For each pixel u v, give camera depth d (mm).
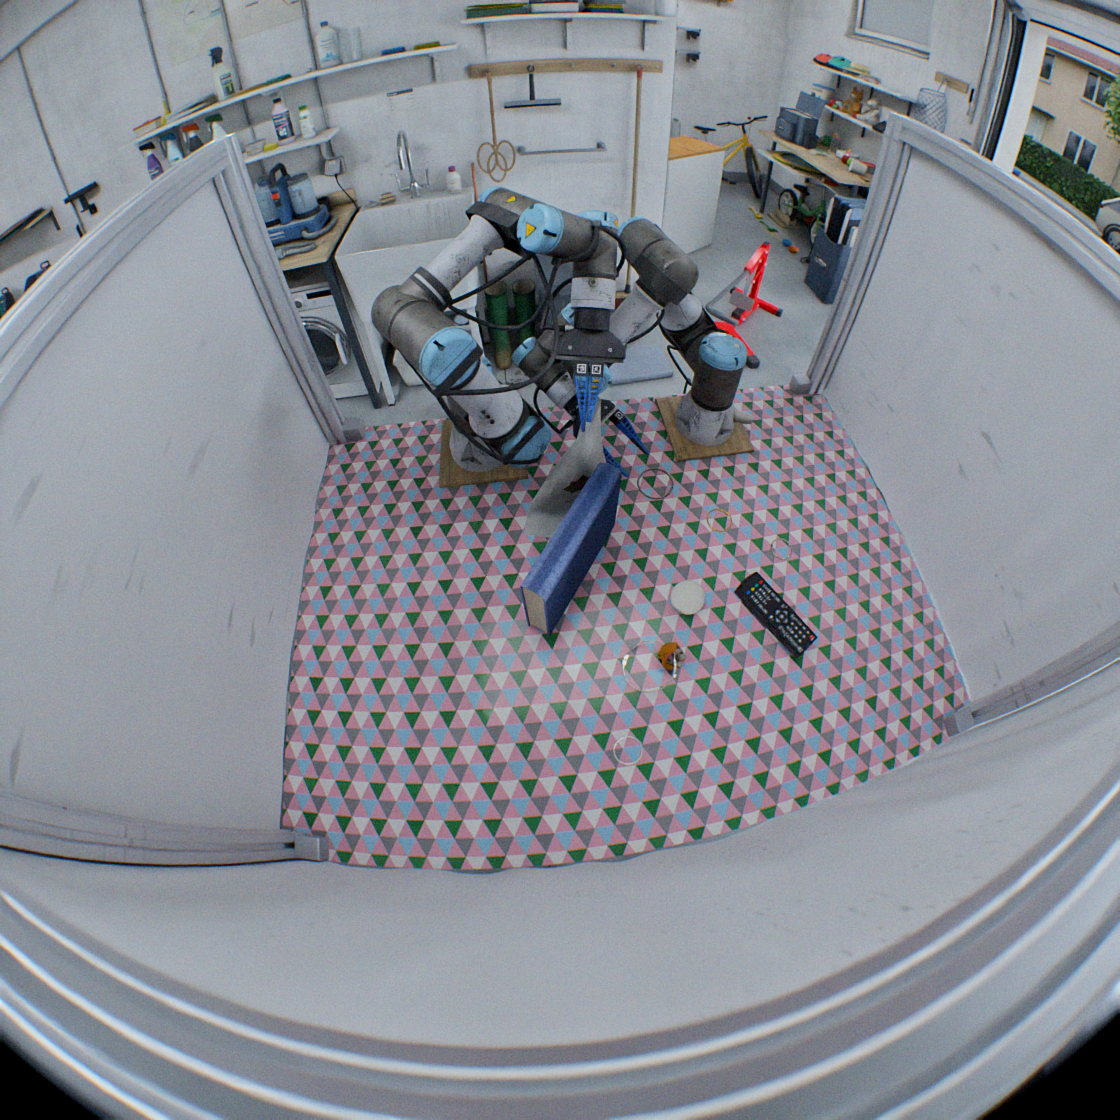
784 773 542
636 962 151
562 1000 118
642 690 647
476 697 656
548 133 1963
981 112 1619
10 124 1132
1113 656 263
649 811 531
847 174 2603
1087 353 351
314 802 533
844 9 2365
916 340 708
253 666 574
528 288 2446
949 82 1759
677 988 114
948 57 1681
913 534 755
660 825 516
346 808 532
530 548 825
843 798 469
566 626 729
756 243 3463
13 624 208
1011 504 507
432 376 551
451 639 719
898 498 795
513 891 348
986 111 1591
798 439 960
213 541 541
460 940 201
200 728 419
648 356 2479
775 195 4250
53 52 1001
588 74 1761
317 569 802
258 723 543
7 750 156
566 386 884
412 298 599
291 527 779
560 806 544
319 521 871
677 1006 97
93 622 305
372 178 2015
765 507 854
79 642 280
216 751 431
